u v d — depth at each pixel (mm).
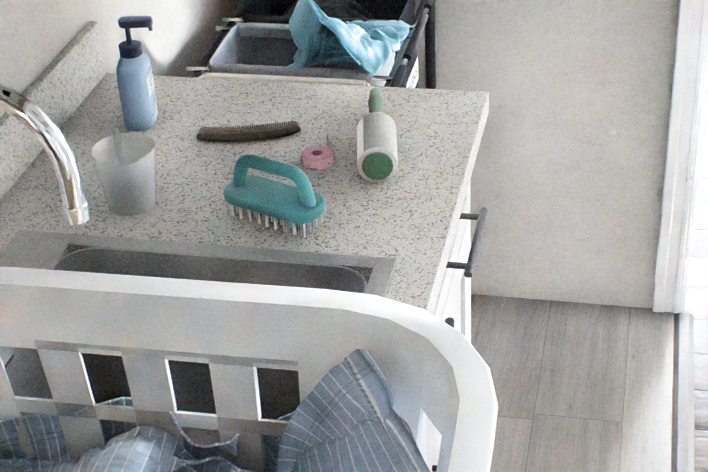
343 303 937
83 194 1314
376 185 1763
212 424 998
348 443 941
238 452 1005
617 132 2799
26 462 1002
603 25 2675
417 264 1599
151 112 1924
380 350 932
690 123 2740
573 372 2843
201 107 1984
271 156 1845
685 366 2834
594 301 3046
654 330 2953
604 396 2771
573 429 2689
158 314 965
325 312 936
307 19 2268
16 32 1825
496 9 2705
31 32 1870
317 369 958
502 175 2915
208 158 1850
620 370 2841
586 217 2928
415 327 909
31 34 1870
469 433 814
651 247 2935
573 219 2938
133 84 1884
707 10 2598
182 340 971
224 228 1691
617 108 2768
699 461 2591
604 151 2830
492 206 2964
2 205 1770
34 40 1881
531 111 2815
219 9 2687
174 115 1966
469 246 2104
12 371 1538
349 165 1812
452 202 1716
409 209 1707
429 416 909
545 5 2678
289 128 1889
